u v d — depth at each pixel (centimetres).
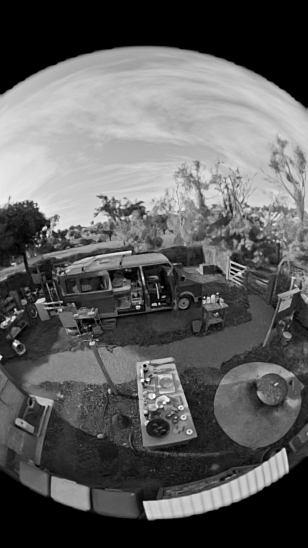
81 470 68.2
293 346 232.2
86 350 363.0
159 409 137.9
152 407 141.9
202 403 194.7
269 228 831.2
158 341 379.4
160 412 134.6
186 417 122.1
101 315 469.2
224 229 1012.8
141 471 82.2
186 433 101.0
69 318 410.0
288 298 226.8
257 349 277.3
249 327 361.6
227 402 180.8
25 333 428.9
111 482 55.6
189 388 232.9
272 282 413.5
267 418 112.3
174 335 396.5
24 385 218.1
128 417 186.0
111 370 297.2
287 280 350.8
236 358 274.3
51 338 410.8
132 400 221.5
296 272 307.1
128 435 150.6
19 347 317.8
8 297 559.6
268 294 439.6
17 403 140.4
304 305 279.6
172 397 153.4
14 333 383.0
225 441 108.7
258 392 146.1
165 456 108.0
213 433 131.3
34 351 343.1
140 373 195.2
